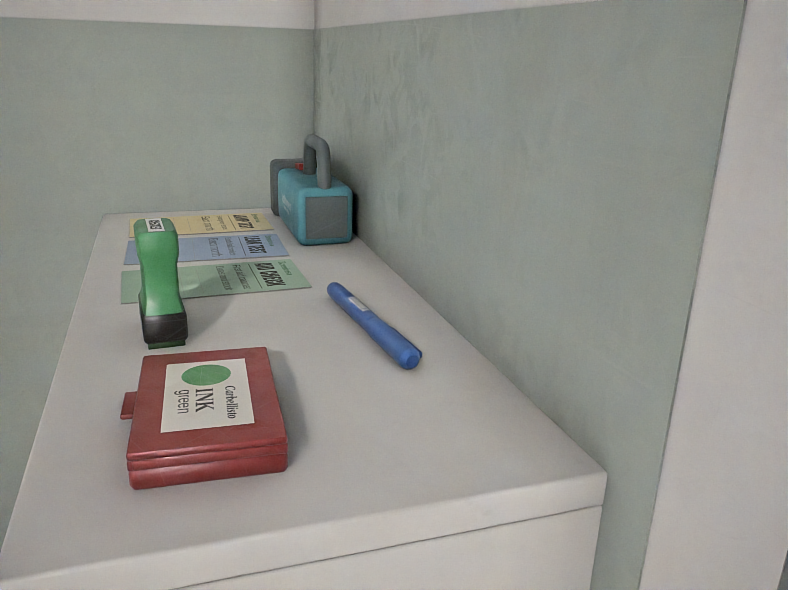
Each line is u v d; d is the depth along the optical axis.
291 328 0.460
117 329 0.449
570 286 0.329
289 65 0.821
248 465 0.296
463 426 0.346
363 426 0.343
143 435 0.295
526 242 0.366
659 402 0.274
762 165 0.219
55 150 0.772
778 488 0.223
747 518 0.236
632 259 0.283
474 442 0.332
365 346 0.436
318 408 0.358
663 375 0.270
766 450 0.226
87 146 0.780
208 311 0.485
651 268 0.272
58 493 0.284
